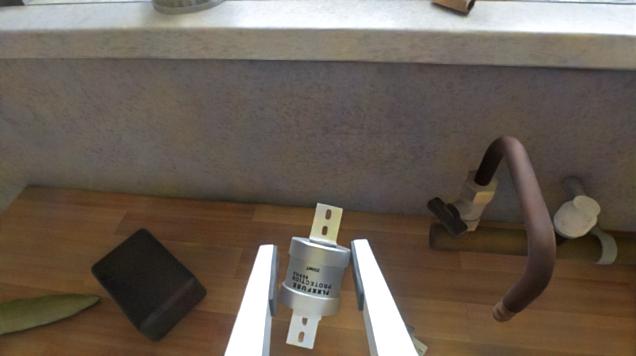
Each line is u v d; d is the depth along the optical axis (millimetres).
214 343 354
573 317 350
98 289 400
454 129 330
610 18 211
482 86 290
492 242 309
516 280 380
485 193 253
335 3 244
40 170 487
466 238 312
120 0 274
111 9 263
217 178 444
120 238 446
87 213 477
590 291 367
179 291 346
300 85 315
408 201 428
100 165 456
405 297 375
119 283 354
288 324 363
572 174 355
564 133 316
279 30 225
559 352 330
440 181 391
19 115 398
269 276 144
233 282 398
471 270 391
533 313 356
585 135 314
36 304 358
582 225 266
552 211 406
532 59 216
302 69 301
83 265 422
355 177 406
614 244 296
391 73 292
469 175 264
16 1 283
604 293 364
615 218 400
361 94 313
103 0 277
